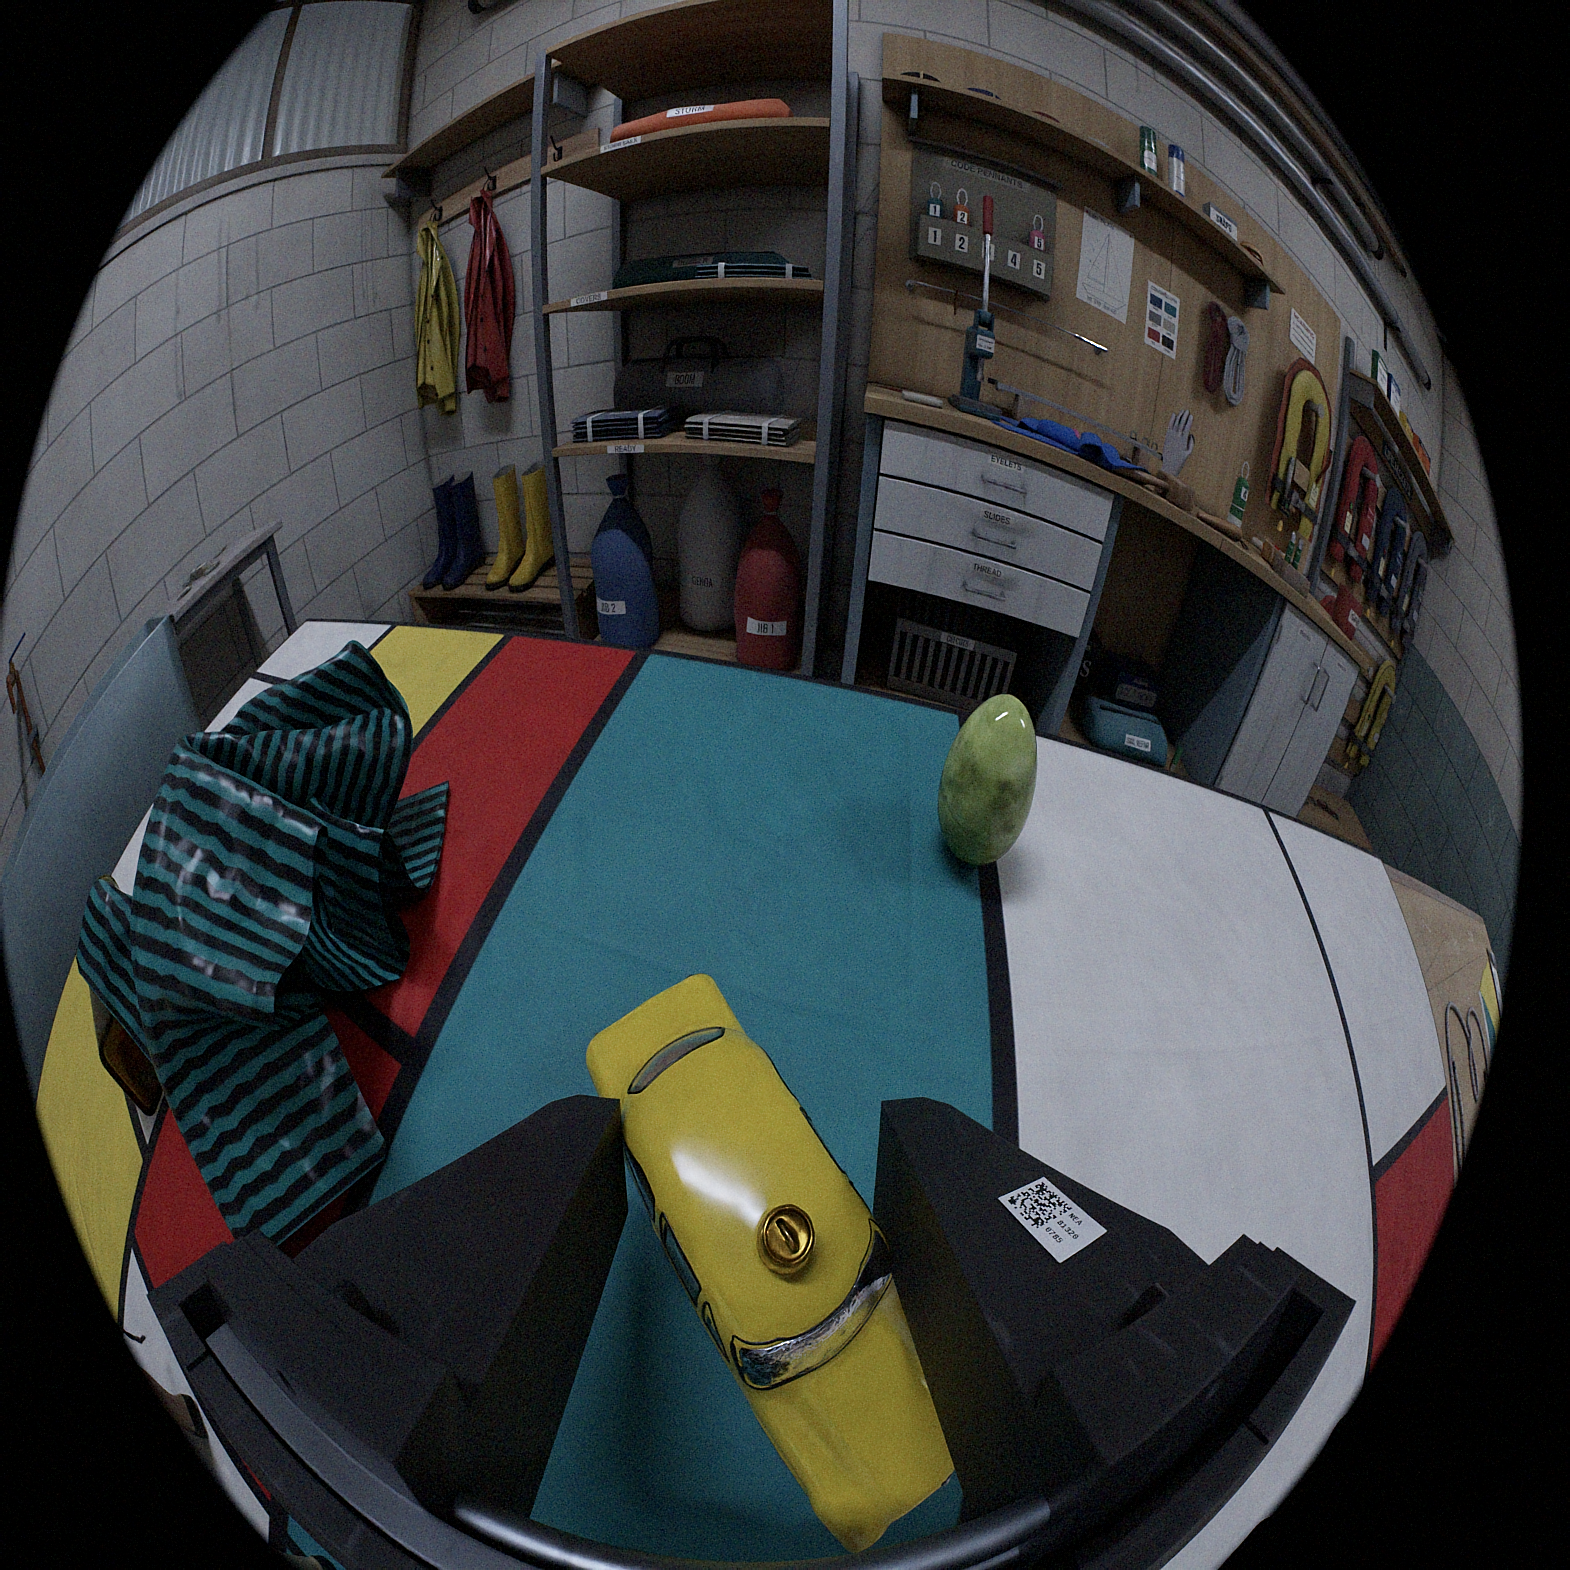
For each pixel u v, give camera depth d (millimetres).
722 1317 64
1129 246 832
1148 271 847
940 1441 51
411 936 160
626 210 1214
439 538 1899
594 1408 74
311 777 137
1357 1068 84
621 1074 109
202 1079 62
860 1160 124
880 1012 155
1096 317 1028
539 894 180
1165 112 432
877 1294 70
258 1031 84
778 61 758
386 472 1633
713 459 1506
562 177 846
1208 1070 122
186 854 71
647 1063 105
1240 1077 115
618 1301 95
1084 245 908
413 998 144
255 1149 70
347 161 682
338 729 150
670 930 174
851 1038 149
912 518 1124
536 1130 78
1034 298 1081
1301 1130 86
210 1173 52
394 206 1062
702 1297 68
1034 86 635
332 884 135
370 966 143
